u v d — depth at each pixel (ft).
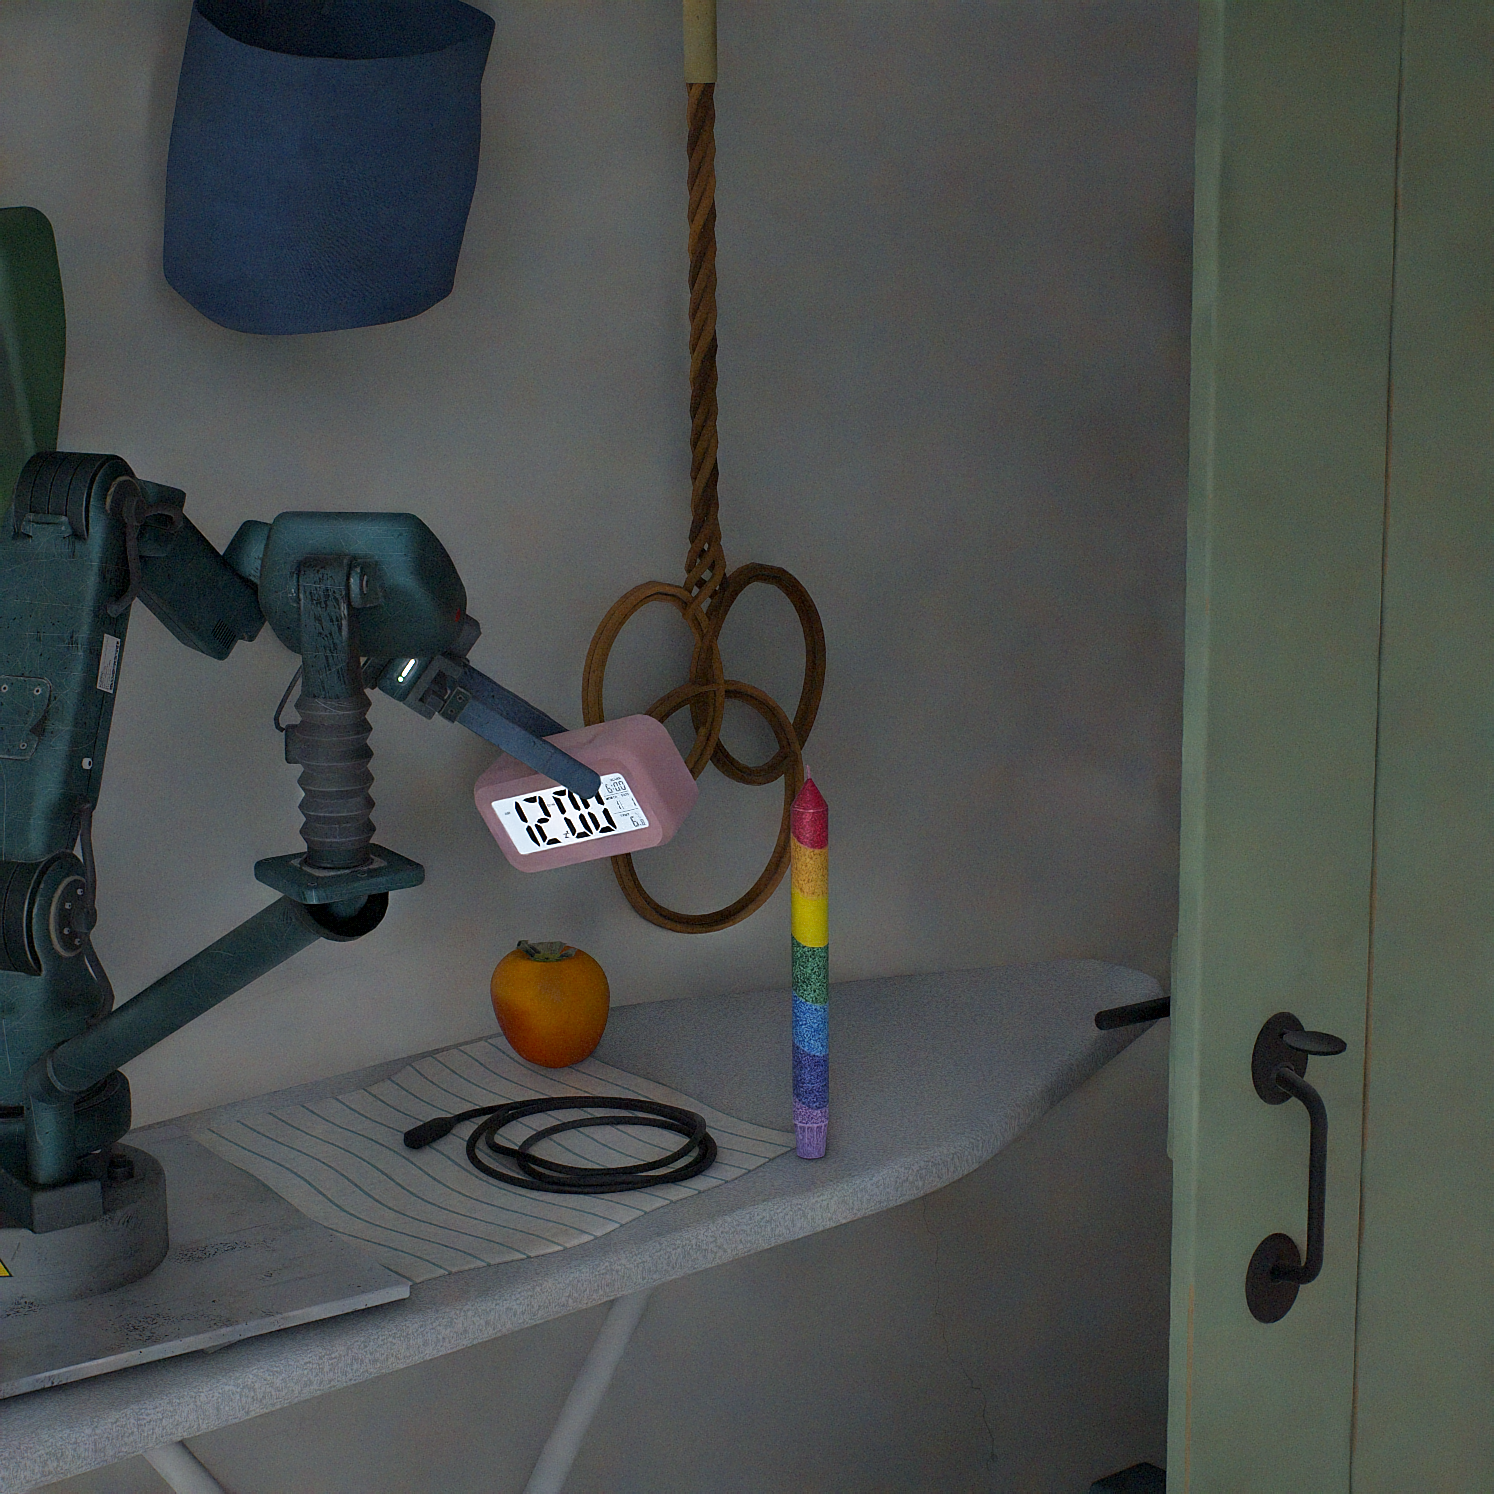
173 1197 6.996
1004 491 9.242
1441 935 7.007
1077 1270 9.974
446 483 8.102
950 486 9.115
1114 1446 10.215
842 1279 9.380
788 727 8.577
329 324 7.408
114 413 7.517
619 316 8.336
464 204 7.488
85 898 6.486
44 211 7.325
